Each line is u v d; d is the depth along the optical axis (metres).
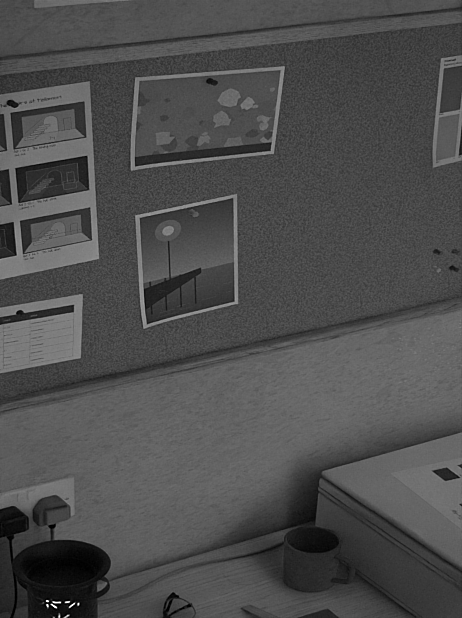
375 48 1.991
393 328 2.321
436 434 2.516
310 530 2.274
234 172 1.980
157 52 1.812
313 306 2.188
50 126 1.796
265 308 2.140
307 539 2.284
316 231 2.112
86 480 2.155
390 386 2.390
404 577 2.186
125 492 2.209
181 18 1.825
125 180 1.896
